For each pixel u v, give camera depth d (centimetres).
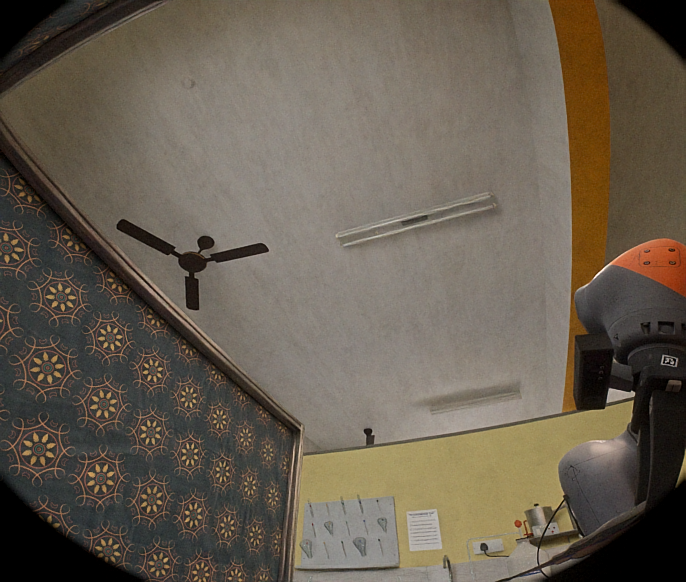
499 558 190.8
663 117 222.8
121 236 295.0
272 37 197.7
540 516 191.1
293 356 409.2
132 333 68.3
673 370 26.6
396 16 189.9
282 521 90.9
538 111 213.6
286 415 110.1
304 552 229.7
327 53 204.4
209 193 268.7
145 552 50.0
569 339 314.4
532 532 187.6
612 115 225.0
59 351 52.4
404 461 270.8
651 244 40.8
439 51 202.9
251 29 194.3
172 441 67.7
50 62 43.2
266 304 350.8
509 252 307.1
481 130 236.1
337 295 342.5
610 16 180.0
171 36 194.9
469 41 198.3
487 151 246.2
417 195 270.2
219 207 277.0
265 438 99.7
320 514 251.7
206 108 226.0
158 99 220.8
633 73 204.1
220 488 74.7
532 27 172.2
